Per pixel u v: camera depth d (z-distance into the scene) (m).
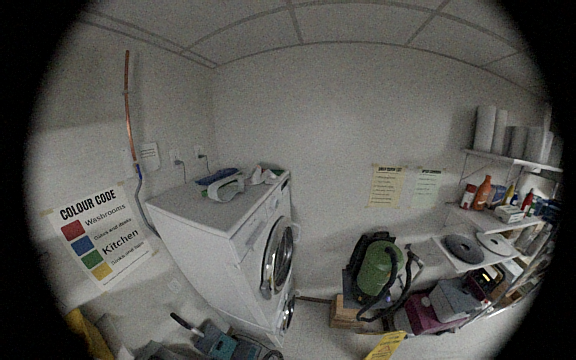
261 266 0.465
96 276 0.179
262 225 0.441
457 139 0.529
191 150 0.725
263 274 0.465
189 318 0.545
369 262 0.624
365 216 0.837
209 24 0.355
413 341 0.607
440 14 0.189
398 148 0.663
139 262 0.373
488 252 0.406
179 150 0.640
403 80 0.539
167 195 0.471
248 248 0.371
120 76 0.262
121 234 0.322
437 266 0.805
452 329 0.511
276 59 0.665
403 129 0.624
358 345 0.750
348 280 0.906
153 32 0.273
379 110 0.631
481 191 0.458
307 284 1.215
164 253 0.516
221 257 0.332
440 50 0.376
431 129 0.572
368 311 1.079
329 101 0.684
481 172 0.512
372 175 0.749
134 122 0.375
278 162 0.866
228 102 0.817
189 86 0.626
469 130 0.482
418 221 0.749
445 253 0.567
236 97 0.794
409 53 0.473
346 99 0.659
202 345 0.454
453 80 0.432
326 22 0.413
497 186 0.410
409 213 0.752
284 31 0.484
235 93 0.787
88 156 0.211
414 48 0.446
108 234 0.268
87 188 0.210
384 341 0.534
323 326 1.004
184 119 0.644
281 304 0.742
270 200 0.543
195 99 0.693
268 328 0.528
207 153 0.862
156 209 0.374
